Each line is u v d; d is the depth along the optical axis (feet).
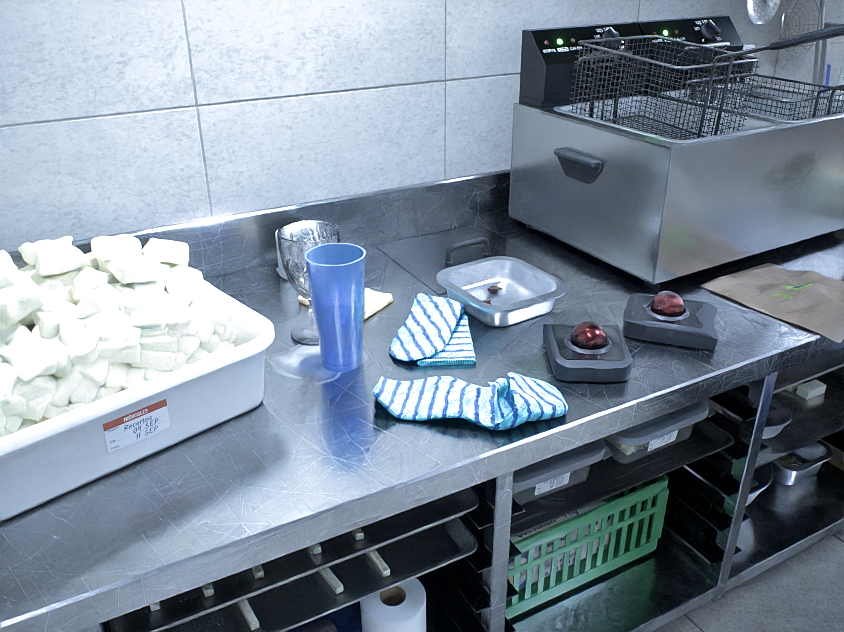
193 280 2.887
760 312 3.727
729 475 4.697
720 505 4.851
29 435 2.298
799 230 4.371
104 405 2.442
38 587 2.169
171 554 2.285
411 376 3.209
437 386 3.006
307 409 2.989
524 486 3.947
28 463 2.377
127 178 3.821
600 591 4.985
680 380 3.161
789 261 4.311
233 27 3.777
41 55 3.426
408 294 3.950
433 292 3.970
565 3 4.652
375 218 4.529
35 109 3.500
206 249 4.098
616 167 3.911
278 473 2.631
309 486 2.567
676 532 5.153
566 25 4.719
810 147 4.112
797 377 4.772
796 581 5.763
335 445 2.774
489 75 4.598
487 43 4.502
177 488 2.562
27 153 3.557
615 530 4.940
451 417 2.853
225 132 3.966
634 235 3.913
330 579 3.616
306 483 2.581
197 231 4.034
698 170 3.710
